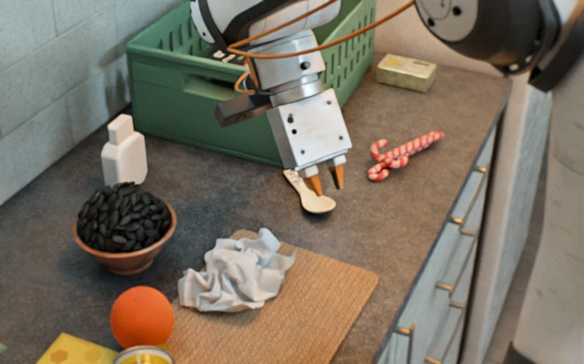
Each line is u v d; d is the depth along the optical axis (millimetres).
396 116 1428
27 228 1179
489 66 1570
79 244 1047
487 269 1798
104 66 1395
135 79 1345
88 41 1335
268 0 796
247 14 833
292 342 971
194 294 1030
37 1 1200
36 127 1263
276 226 1171
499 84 1520
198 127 1333
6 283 1077
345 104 1469
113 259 1030
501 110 1476
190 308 1025
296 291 1047
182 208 1213
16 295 1057
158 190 1254
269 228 1167
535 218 2608
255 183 1264
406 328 1208
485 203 1736
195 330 992
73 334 995
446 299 1523
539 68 598
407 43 1633
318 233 1154
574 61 529
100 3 1340
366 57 1538
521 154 1676
